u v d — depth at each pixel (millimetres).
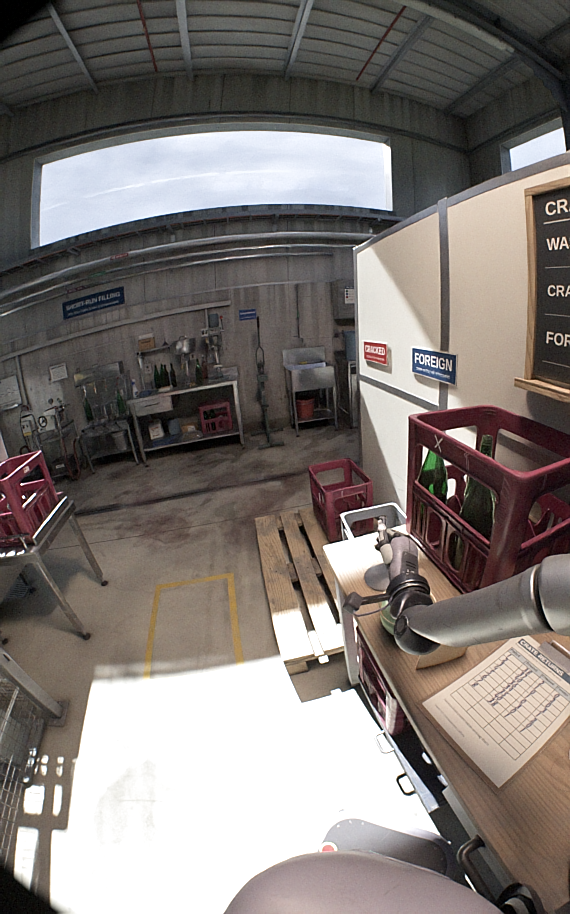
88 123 1727
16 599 1211
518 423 831
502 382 940
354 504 2148
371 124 3249
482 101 3052
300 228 3645
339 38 1869
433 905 57
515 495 516
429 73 2520
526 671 489
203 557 1960
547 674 472
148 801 545
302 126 3010
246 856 461
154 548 1992
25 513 940
